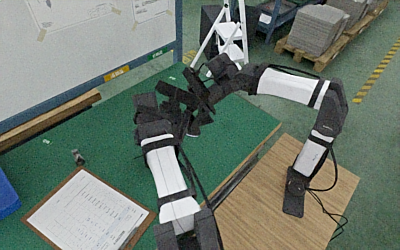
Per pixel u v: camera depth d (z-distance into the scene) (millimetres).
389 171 1898
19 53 793
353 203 1701
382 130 2192
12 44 765
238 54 2183
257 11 2870
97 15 915
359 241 1530
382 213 1663
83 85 1020
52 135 958
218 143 977
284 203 865
